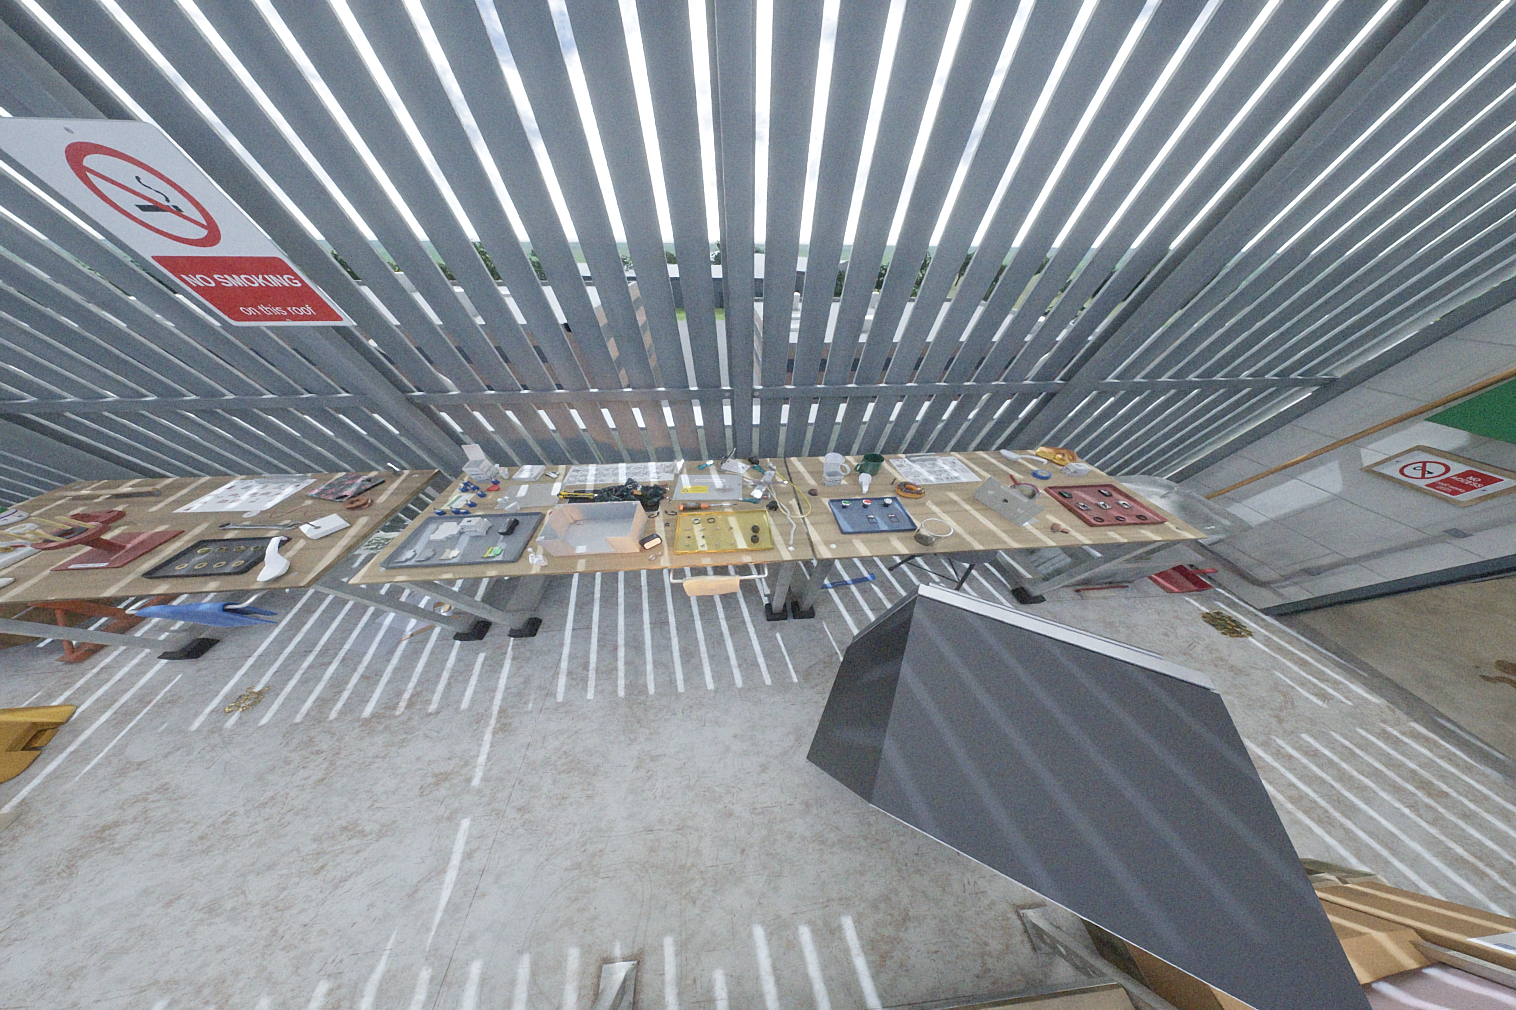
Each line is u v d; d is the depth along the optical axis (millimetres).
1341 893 818
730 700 1285
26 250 761
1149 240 907
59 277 806
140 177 628
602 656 1414
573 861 953
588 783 1088
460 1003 776
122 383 1037
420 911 880
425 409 1196
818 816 1031
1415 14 622
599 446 1413
